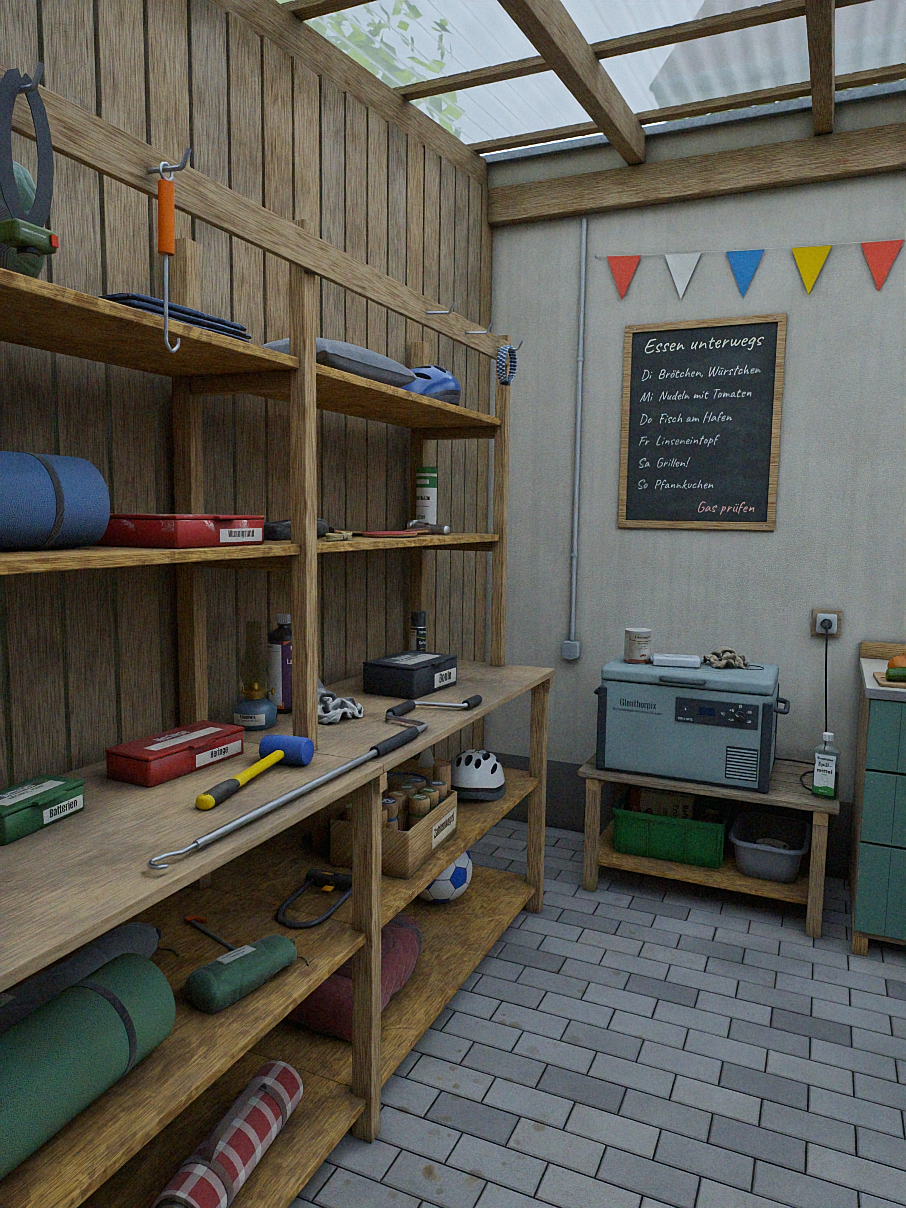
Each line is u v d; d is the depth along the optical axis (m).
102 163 1.167
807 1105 1.929
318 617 2.430
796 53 2.582
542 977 2.435
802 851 2.768
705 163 3.038
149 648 1.826
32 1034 1.147
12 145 1.457
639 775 2.911
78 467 1.344
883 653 2.980
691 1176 1.709
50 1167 1.109
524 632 3.574
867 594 3.007
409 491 2.912
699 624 3.264
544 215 3.309
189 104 1.852
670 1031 2.188
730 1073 2.026
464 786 2.493
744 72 2.710
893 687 2.485
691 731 2.812
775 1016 2.260
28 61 1.476
